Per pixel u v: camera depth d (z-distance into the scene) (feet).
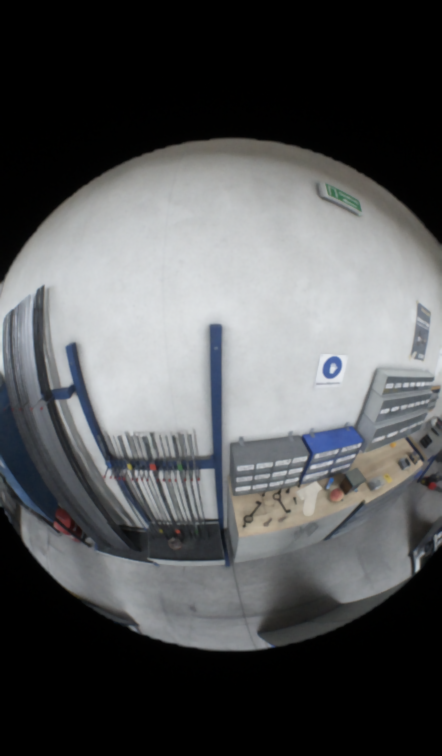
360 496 3.087
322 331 2.586
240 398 2.940
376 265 2.052
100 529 3.322
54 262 1.310
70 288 1.675
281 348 2.642
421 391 3.296
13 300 1.147
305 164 0.901
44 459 2.305
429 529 2.680
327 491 3.341
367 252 1.936
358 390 3.245
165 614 2.094
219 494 3.877
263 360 2.694
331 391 3.142
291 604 2.616
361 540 4.157
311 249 1.958
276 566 4.006
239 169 1.135
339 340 2.689
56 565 1.644
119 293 1.936
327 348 2.732
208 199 1.462
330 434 3.490
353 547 4.017
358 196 1.216
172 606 2.494
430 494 4.419
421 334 2.819
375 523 4.572
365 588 2.146
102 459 3.192
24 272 0.983
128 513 4.328
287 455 3.088
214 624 2.004
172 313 2.208
